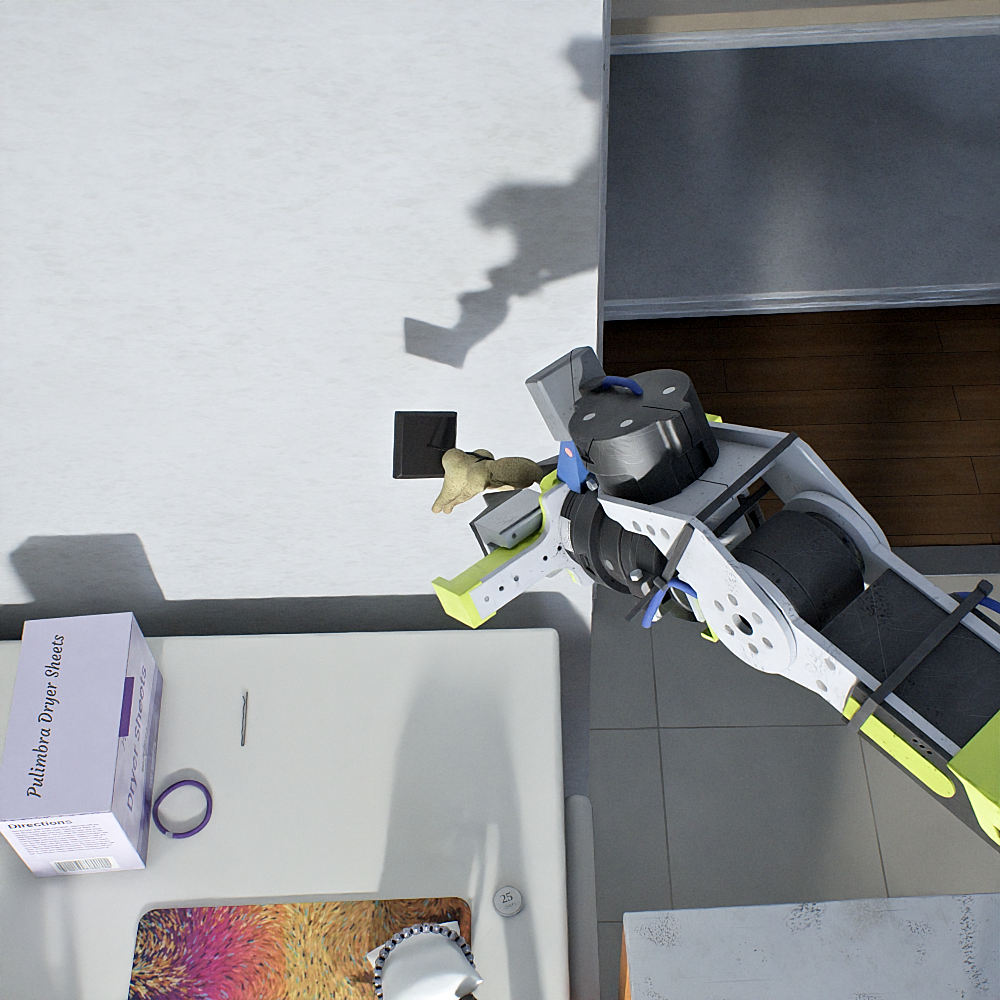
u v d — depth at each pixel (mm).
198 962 1037
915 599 604
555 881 1064
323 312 961
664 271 2433
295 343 985
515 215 891
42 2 771
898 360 2592
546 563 743
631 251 2468
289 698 1171
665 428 625
